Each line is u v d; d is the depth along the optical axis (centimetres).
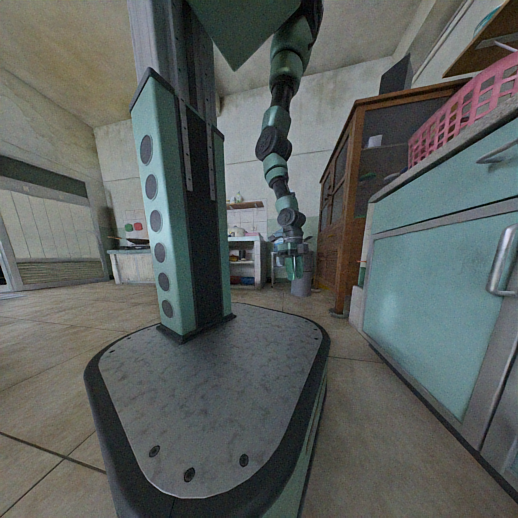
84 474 25.2
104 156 233.8
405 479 24.4
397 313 40.5
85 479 24.6
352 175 75.6
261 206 196.0
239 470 12.5
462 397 25.4
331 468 25.7
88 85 172.3
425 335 32.3
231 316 44.1
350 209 78.6
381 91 74.0
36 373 47.4
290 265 43.6
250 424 15.9
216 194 35.4
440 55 77.8
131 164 227.1
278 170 42.8
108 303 121.1
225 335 34.3
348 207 78.6
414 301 35.3
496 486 23.6
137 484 11.8
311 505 21.9
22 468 25.9
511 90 25.1
